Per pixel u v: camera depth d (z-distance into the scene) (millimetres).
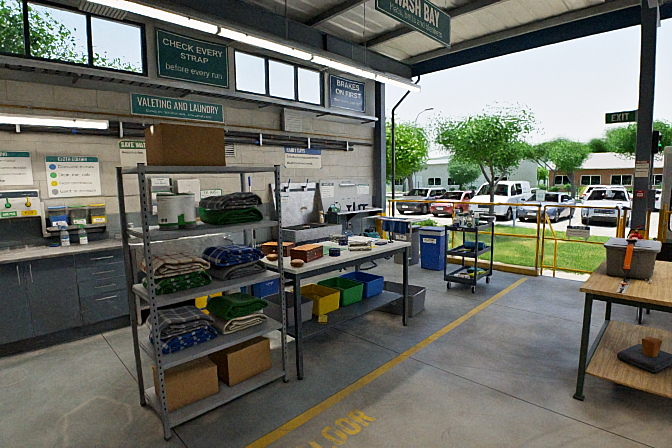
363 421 2205
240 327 2487
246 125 5170
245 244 2861
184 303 4490
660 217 4272
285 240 5366
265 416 2269
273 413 2299
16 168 3369
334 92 6435
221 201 2304
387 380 2666
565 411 2216
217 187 4928
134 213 4197
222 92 4592
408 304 3878
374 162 7304
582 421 2111
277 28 5262
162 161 2013
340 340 3371
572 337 3271
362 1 4831
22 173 3407
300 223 6007
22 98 3359
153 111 4241
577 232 4975
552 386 2501
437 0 5102
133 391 2548
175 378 2187
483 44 6435
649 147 4164
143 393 2372
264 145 5415
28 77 3434
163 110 4322
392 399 2427
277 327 2565
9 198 3246
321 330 2841
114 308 3600
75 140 3714
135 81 3859
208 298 3801
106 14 3391
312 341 3361
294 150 5827
